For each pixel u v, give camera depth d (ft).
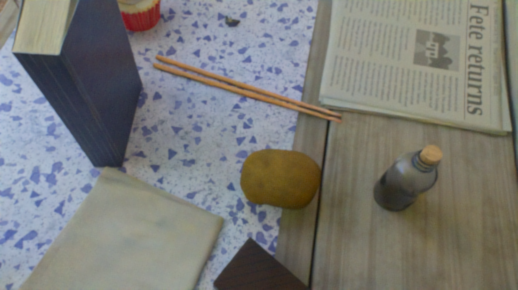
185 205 1.376
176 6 1.828
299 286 1.167
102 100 1.215
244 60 1.711
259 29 1.795
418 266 1.355
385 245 1.380
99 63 1.170
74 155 1.468
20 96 1.568
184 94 1.615
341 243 1.373
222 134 1.539
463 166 1.534
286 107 1.600
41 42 0.951
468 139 1.589
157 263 1.294
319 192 1.523
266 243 1.354
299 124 1.584
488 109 1.630
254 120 1.576
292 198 1.299
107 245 1.313
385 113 1.604
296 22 1.824
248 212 1.400
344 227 1.400
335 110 1.623
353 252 1.362
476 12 1.864
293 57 1.732
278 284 1.164
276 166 1.293
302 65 1.714
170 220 1.356
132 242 1.320
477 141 1.587
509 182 1.514
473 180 1.510
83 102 1.100
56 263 1.284
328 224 1.401
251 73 1.681
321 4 1.888
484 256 1.385
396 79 1.680
